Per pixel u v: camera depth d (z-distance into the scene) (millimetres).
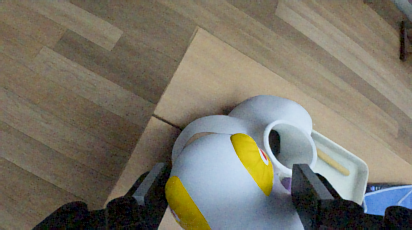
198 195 97
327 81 1443
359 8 1736
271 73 405
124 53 1085
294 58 1395
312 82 1400
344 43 1575
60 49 998
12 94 901
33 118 910
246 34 1321
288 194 123
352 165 415
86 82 1006
